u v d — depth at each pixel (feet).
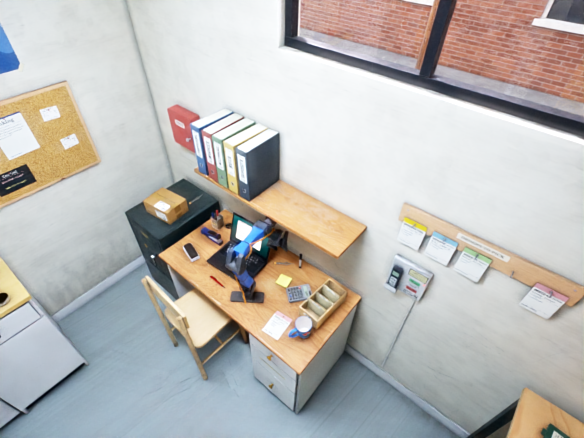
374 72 4.440
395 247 5.645
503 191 4.036
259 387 7.974
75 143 7.269
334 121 5.084
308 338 6.262
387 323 6.904
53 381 7.577
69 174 7.475
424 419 7.550
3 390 6.703
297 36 5.035
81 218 8.239
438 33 3.738
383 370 7.966
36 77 6.271
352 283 6.950
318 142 5.511
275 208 6.074
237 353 8.535
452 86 3.927
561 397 5.083
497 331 5.201
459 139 4.045
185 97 7.277
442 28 3.689
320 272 7.316
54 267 8.284
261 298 6.803
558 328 4.518
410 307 6.147
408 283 5.741
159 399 7.760
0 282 6.395
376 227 5.682
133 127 8.193
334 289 6.903
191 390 7.906
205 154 6.402
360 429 7.395
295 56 4.919
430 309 5.888
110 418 7.474
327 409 7.664
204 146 6.173
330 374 8.207
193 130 6.132
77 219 8.171
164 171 9.508
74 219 8.113
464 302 5.317
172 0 5.951
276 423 7.453
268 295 6.894
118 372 8.167
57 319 8.988
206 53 6.111
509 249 4.373
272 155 6.084
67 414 7.517
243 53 5.537
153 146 8.864
